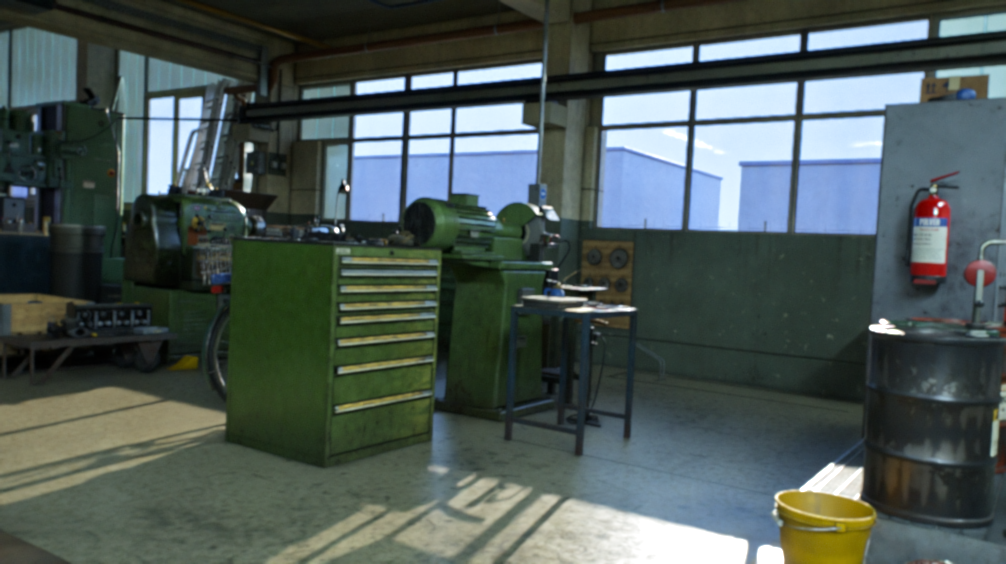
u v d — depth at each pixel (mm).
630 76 6497
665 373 7008
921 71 5412
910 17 5990
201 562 2463
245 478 3339
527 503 3191
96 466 3414
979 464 2546
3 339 5244
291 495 3146
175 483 3230
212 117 10205
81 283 6993
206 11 8521
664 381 6576
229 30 8894
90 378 5432
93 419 4259
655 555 2707
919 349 2575
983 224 3642
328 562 2507
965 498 2548
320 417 3552
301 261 3619
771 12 6487
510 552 2664
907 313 3815
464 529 2860
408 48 8674
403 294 3902
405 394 3956
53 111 10043
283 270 3687
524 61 7918
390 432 3889
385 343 3834
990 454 2577
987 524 2579
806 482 3726
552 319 5684
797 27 6394
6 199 9434
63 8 7351
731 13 6671
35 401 4635
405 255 3891
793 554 2481
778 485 3649
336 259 3518
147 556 2491
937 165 3744
